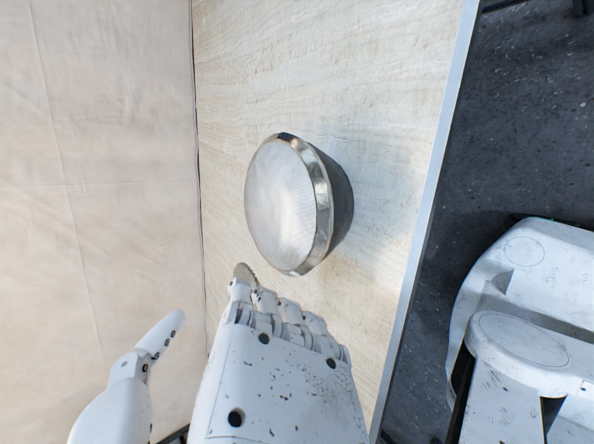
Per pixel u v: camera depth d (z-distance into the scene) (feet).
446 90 0.735
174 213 2.812
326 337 0.506
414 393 3.880
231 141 1.991
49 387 2.484
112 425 0.287
